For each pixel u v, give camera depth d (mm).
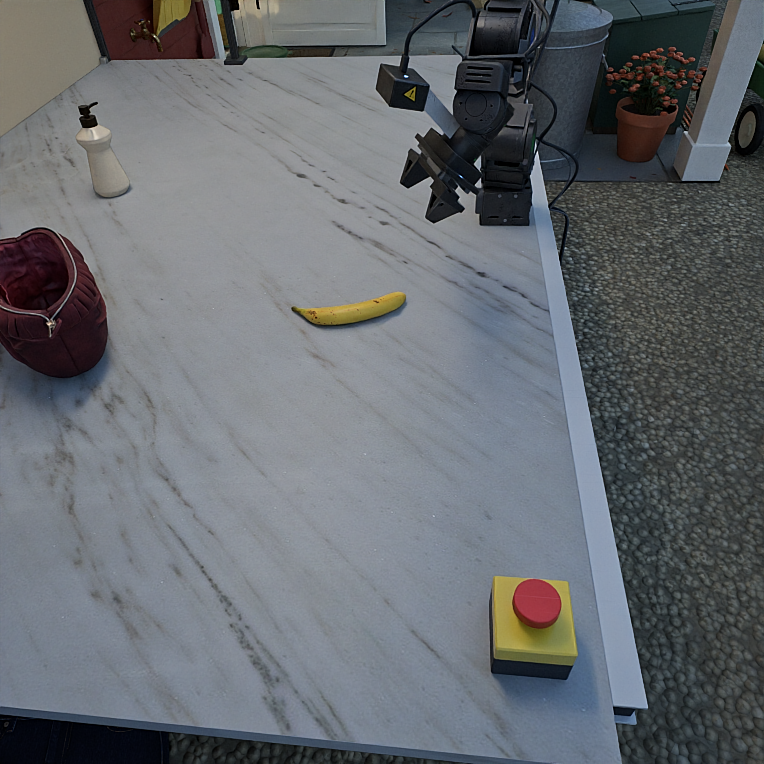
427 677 550
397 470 721
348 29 4283
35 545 668
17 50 1589
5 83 1551
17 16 1584
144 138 1496
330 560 639
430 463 726
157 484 721
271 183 1287
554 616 505
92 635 591
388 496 695
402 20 4855
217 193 1264
